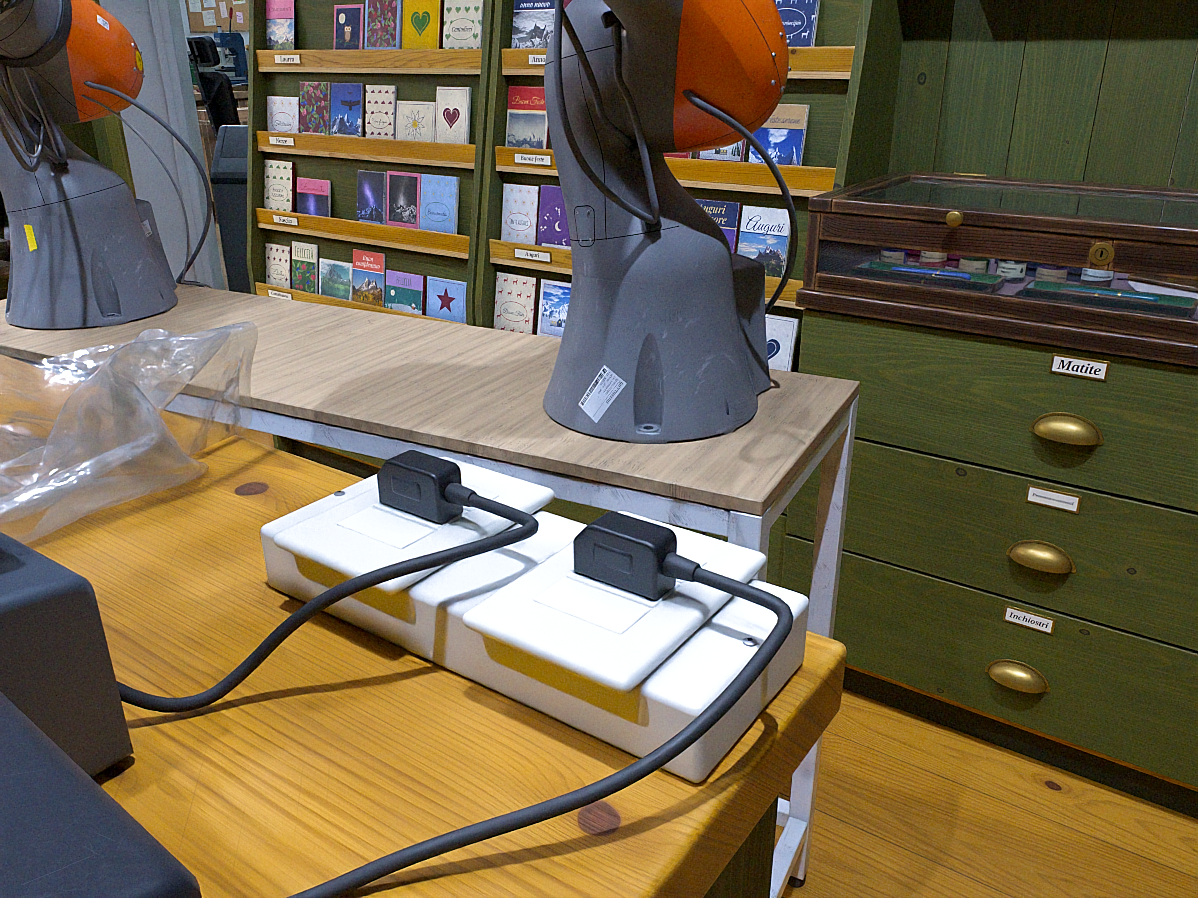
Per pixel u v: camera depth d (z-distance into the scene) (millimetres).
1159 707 1485
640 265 940
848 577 1733
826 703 431
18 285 1385
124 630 454
